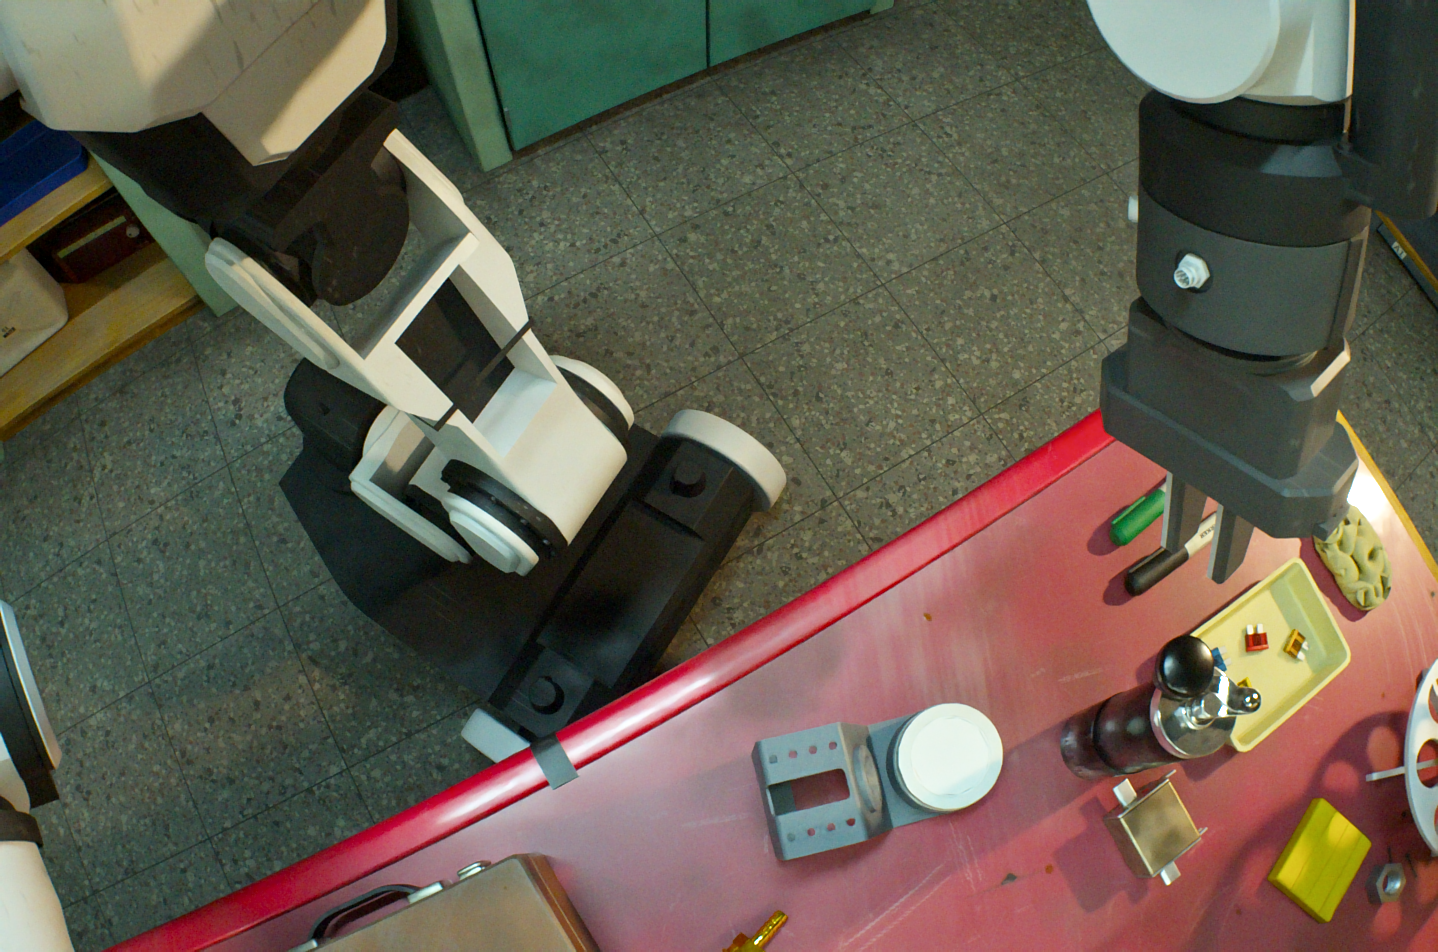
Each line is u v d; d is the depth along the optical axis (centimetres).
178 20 34.4
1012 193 178.4
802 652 59.7
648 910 53.4
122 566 149.5
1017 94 189.5
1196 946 50.8
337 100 50.6
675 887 54.0
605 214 176.4
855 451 157.2
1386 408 160.0
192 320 169.5
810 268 171.2
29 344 158.2
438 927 46.1
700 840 55.1
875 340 165.3
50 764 30.6
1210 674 39.8
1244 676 57.8
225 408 161.6
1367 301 170.2
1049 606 60.6
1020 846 54.4
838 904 53.4
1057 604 60.6
